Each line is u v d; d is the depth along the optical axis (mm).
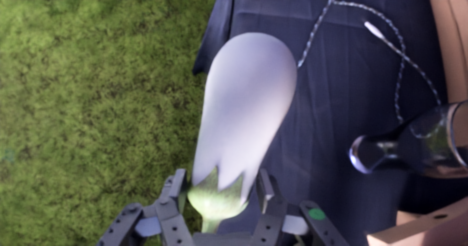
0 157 1085
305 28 395
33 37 1212
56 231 1027
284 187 346
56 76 1176
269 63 170
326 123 364
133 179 1068
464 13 324
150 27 1223
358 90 373
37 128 1123
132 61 1186
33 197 1057
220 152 169
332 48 388
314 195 343
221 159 168
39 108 1143
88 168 1074
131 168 1079
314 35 393
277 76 172
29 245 1011
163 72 1158
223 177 166
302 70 380
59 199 1046
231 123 169
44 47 1211
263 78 169
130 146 1094
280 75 173
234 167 168
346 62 383
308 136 360
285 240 332
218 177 166
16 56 1201
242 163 171
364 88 374
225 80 173
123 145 1103
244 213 339
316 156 354
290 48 388
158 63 1168
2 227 1016
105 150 1101
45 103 1148
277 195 154
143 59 1172
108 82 1153
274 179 180
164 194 161
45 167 1085
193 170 182
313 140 359
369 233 331
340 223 335
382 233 280
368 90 373
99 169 1084
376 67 381
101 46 1189
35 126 1110
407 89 374
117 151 1094
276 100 174
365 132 360
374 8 404
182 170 183
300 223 143
